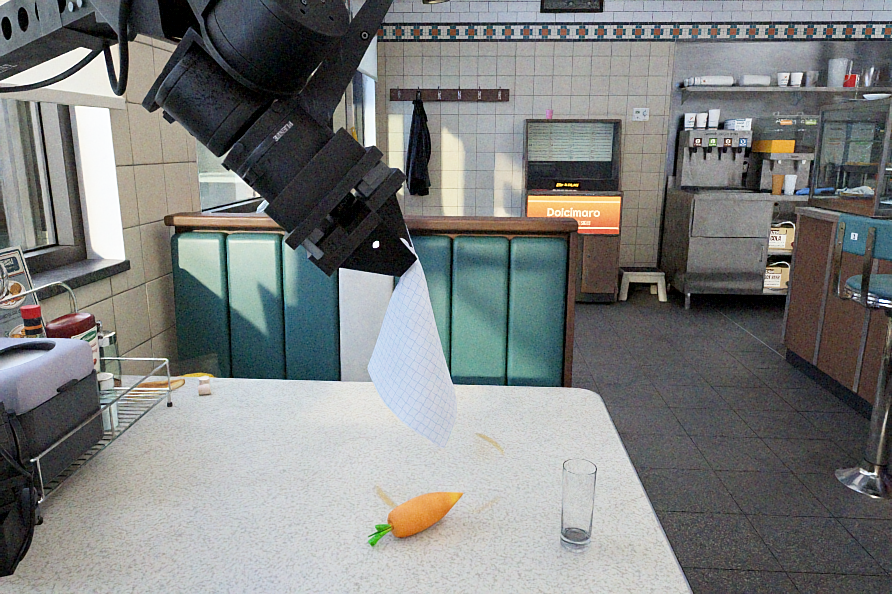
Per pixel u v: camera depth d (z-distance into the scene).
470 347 1.734
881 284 2.194
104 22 0.384
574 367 3.631
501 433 1.104
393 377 0.407
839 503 2.262
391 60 5.260
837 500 2.281
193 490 0.916
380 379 0.418
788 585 1.836
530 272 1.691
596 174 5.225
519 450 1.043
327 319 1.744
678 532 2.085
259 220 1.696
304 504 0.882
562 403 1.235
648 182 5.362
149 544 0.792
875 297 2.155
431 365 0.401
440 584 0.724
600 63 5.172
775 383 3.408
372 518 0.851
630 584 0.726
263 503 0.884
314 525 0.834
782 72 5.109
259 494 0.907
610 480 0.952
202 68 0.327
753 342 4.122
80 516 0.850
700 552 1.983
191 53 0.325
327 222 0.387
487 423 1.144
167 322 1.813
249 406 1.210
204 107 0.333
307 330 1.752
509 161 5.388
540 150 5.207
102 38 0.431
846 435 2.798
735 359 3.789
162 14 0.328
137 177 1.641
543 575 0.740
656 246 5.478
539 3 5.097
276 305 1.746
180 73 0.326
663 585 0.725
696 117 5.223
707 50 5.104
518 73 5.225
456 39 5.194
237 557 0.768
